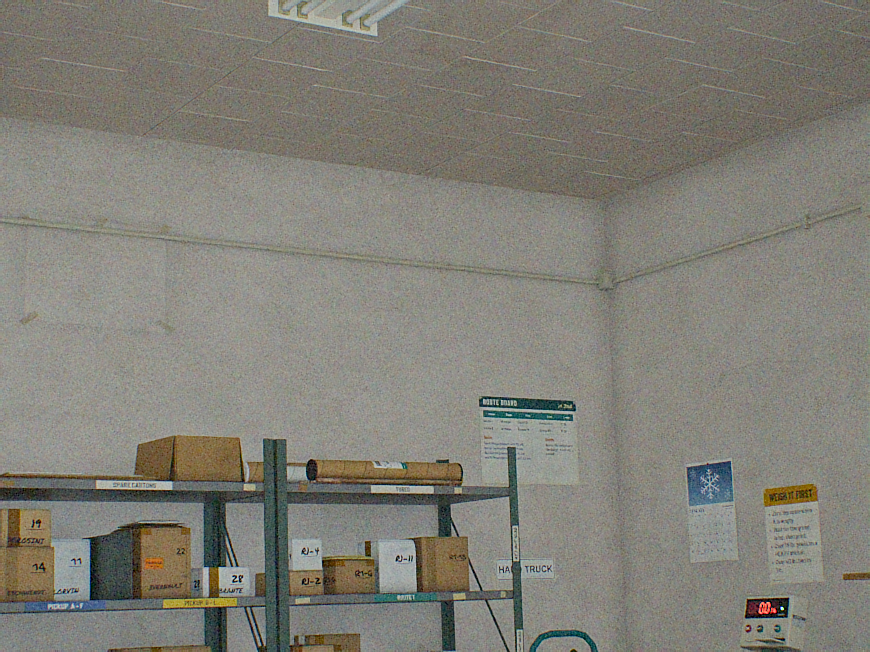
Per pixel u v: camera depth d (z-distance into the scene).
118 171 5.752
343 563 5.451
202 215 5.906
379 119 5.722
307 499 5.694
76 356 5.545
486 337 6.514
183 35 4.832
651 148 6.198
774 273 6.037
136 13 4.642
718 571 6.188
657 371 6.584
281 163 6.128
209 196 5.935
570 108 5.668
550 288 6.739
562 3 4.677
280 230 6.075
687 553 6.349
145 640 5.504
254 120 5.684
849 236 5.723
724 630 6.136
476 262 6.552
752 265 6.143
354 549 6.012
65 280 5.571
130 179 5.772
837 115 5.813
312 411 6.016
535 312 6.673
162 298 5.760
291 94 5.414
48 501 5.402
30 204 5.549
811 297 5.863
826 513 5.726
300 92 5.396
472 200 6.595
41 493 5.057
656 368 6.591
